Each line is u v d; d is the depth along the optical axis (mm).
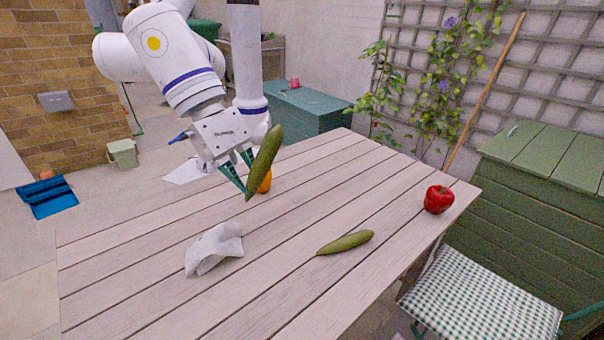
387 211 827
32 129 1925
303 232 740
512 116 1580
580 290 1057
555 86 1401
